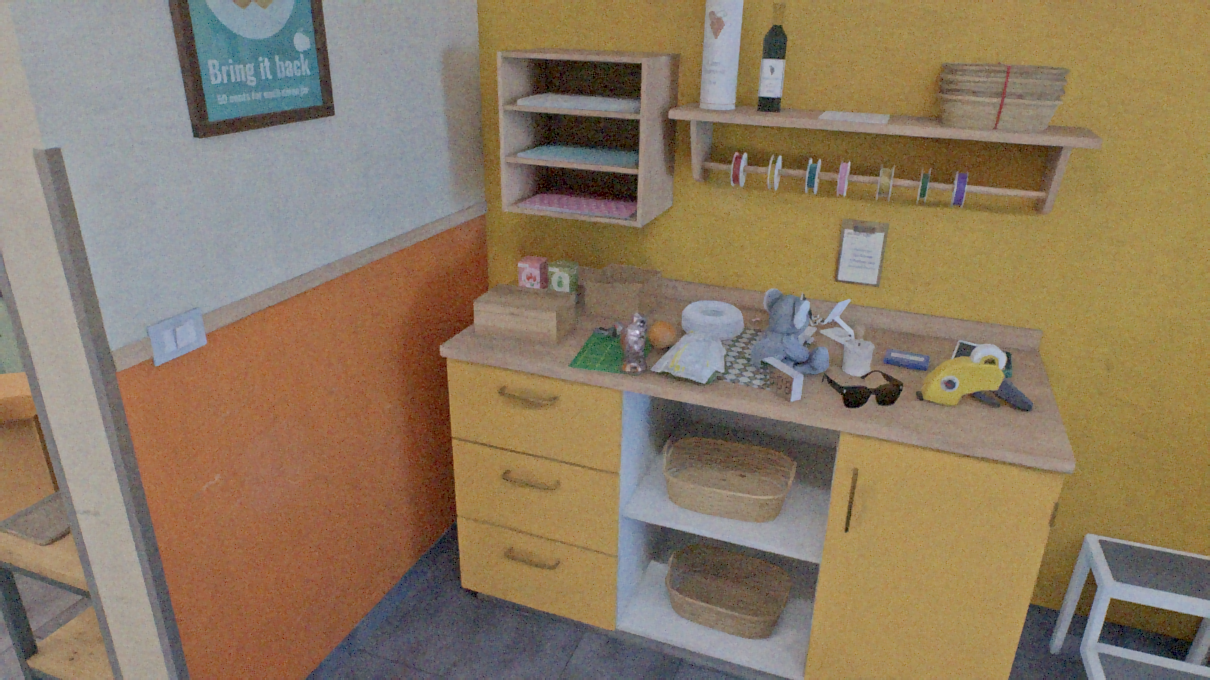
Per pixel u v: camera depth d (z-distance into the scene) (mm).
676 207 2344
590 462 2034
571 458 2051
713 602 2309
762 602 2315
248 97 1579
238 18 1527
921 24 1955
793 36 2067
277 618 1918
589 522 2106
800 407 1779
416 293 2270
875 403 1807
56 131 1244
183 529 1604
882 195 2018
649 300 2306
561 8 2254
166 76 1411
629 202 2257
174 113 1438
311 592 2027
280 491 1859
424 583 2520
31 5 1181
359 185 1959
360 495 2164
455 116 2321
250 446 1745
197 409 1591
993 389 1773
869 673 1964
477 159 2477
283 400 1821
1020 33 1889
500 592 2317
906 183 1998
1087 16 1832
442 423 2524
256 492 1784
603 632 2325
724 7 1962
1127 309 2020
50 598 2413
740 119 1971
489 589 2329
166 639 1609
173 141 1445
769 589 2354
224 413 1660
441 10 2172
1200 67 1792
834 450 2410
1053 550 2313
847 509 1783
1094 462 2184
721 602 2310
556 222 2501
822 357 1914
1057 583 2345
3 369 3036
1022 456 1623
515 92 2161
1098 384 2108
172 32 1409
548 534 2172
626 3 2186
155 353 1469
